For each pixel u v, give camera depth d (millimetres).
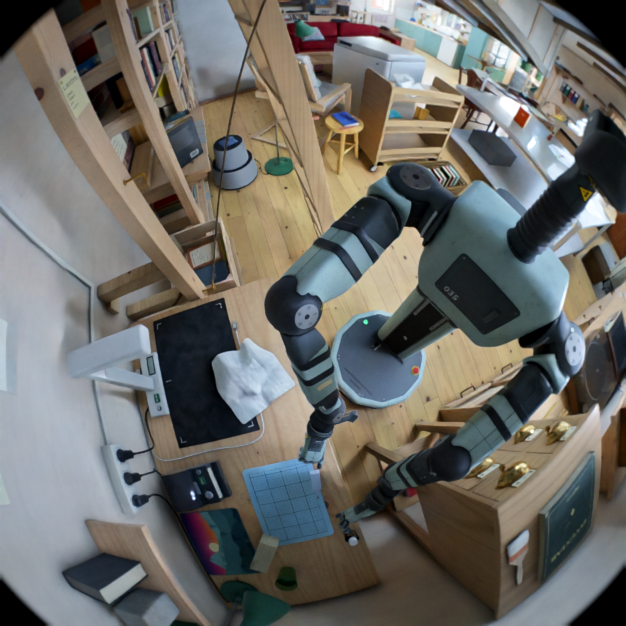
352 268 417
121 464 537
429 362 1648
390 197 409
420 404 1565
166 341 896
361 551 674
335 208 2011
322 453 654
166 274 758
